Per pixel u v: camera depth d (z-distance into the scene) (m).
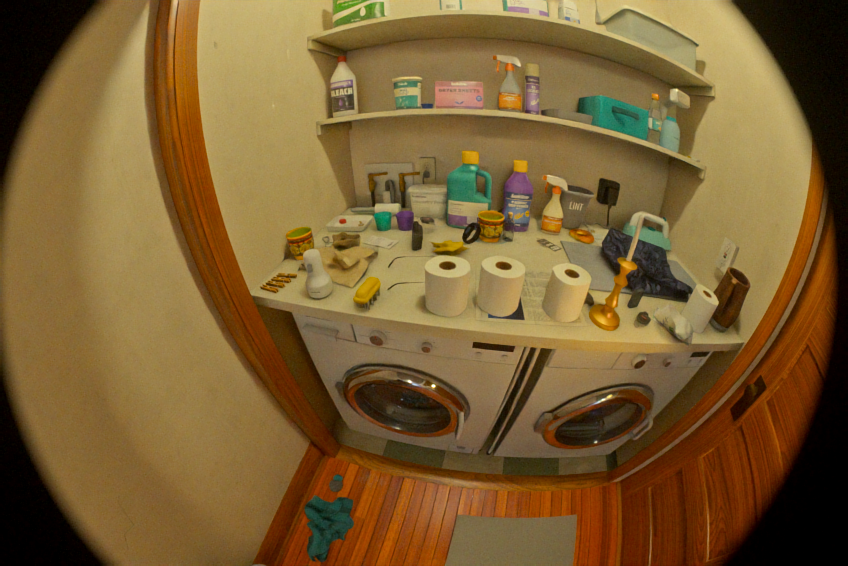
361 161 1.195
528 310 0.579
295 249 0.794
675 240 0.794
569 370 0.639
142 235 0.332
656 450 0.582
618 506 0.675
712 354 0.487
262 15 0.411
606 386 0.657
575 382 0.662
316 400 1.092
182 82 0.267
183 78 0.265
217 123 0.457
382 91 0.977
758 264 0.291
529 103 0.757
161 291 0.394
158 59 0.201
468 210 0.918
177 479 0.339
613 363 0.584
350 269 0.735
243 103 0.513
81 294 0.192
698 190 0.592
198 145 0.369
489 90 0.880
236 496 0.527
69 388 0.131
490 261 0.569
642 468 0.671
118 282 0.282
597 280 0.651
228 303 0.534
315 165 0.927
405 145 1.107
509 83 0.695
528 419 0.822
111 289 0.265
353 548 0.708
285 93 0.658
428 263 0.573
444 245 0.794
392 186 1.166
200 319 0.511
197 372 0.491
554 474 0.948
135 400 0.294
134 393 0.296
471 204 0.902
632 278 0.585
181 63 0.241
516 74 0.807
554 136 0.915
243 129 0.548
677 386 0.577
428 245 0.868
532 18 0.471
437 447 1.135
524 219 0.909
